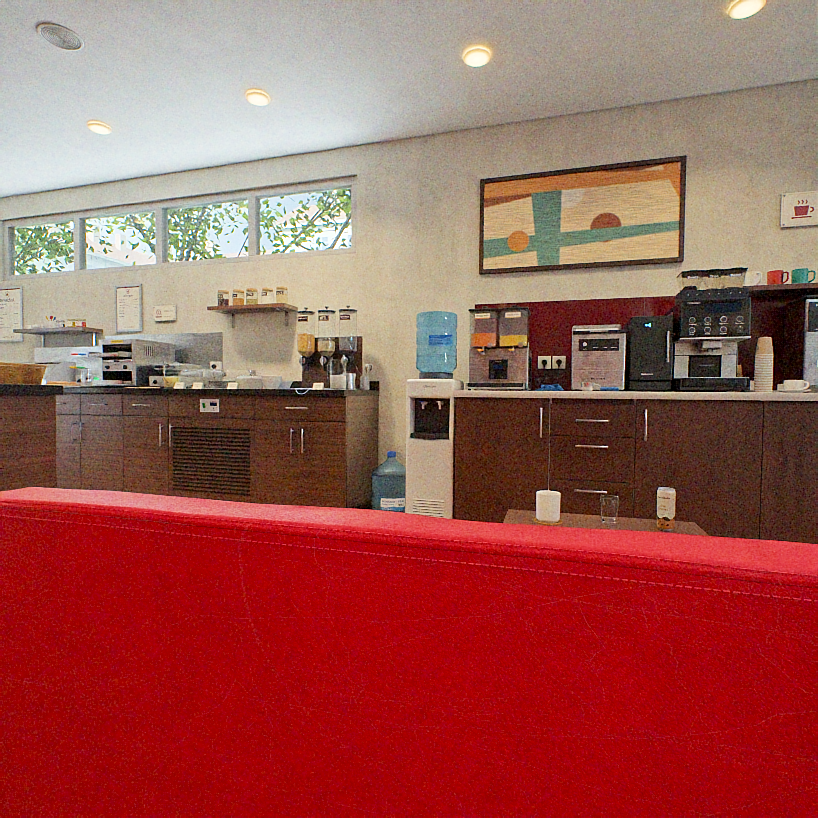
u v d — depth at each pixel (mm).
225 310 4094
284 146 3914
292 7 2501
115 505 453
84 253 4833
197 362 4379
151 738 438
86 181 4604
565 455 2908
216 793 419
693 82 3069
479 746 354
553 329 3495
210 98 3283
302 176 4037
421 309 3777
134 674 440
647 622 323
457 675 357
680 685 318
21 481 2051
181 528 424
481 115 3454
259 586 403
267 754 405
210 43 2765
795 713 301
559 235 3461
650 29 2629
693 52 2801
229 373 4289
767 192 3109
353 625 380
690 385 2733
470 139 3635
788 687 302
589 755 334
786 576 304
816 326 2741
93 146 3943
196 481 3672
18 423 2035
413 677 367
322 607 387
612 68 2945
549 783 342
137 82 3121
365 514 415
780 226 3081
